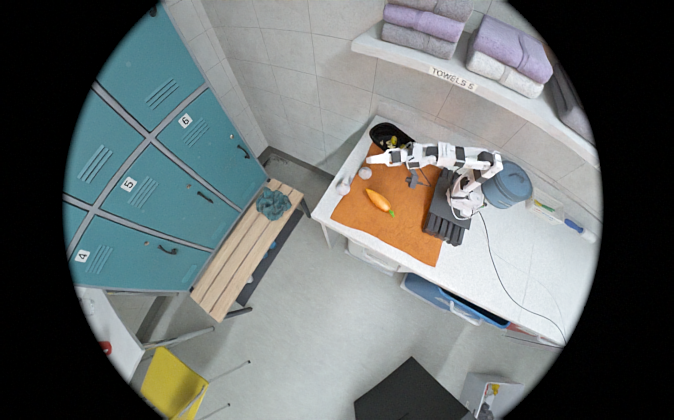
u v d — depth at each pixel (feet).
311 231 5.169
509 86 0.933
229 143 2.806
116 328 2.097
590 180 1.533
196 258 3.212
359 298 4.470
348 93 2.771
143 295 3.457
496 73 0.908
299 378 3.784
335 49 2.218
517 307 1.679
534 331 1.561
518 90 0.913
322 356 3.978
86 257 1.414
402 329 4.141
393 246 2.026
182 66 1.626
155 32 1.196
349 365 3.880
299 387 3.700
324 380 3.759
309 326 4.254
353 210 2.205
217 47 2.969
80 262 1.353
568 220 1.911
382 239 2.061
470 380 3.340
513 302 1.706
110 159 1.399
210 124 2.343
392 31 1.047
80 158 1.121
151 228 2.162
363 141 2.601
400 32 1.030
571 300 1.606
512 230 2.027
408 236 2.063
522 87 0.877
